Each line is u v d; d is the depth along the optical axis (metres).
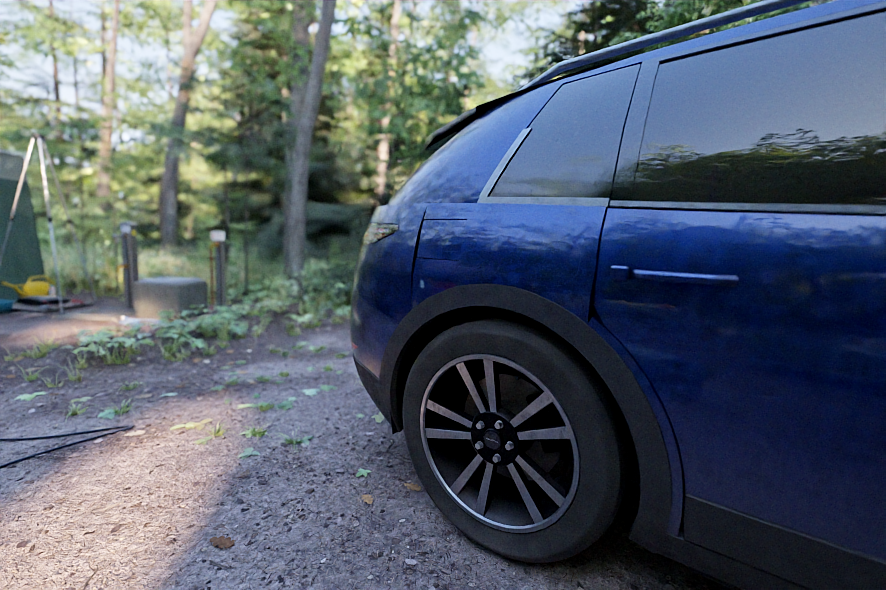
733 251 0.830
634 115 1.022
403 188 1.515
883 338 0.697
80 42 16.544
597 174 1.041
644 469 0.935
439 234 1.275
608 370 0.958
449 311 1.258
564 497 1.084
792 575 0.806
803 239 0.774
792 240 0.783
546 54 5.324
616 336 0.948
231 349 3.348
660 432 0.904
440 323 1.458
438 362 1.288
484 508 1.240
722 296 0.830
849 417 0.726
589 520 1.036
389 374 1.422
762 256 0.803
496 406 1.208
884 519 0.712
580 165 1.073
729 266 0.829
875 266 0.712
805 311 0.757
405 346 1.371
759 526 0.820
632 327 0.927
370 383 1.539
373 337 1.476
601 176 1.034
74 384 2.458
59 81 16.624
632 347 0.929
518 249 1.105
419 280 1.308
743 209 0.852
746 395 0.811
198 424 2.005
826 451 0.748
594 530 1.038
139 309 4.355
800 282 0.764
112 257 6.775
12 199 4.956
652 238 0.918
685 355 0.869
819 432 0.751
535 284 1.066
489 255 1.156
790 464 0.780
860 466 0.723
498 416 1.204
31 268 5.163
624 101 1.062
